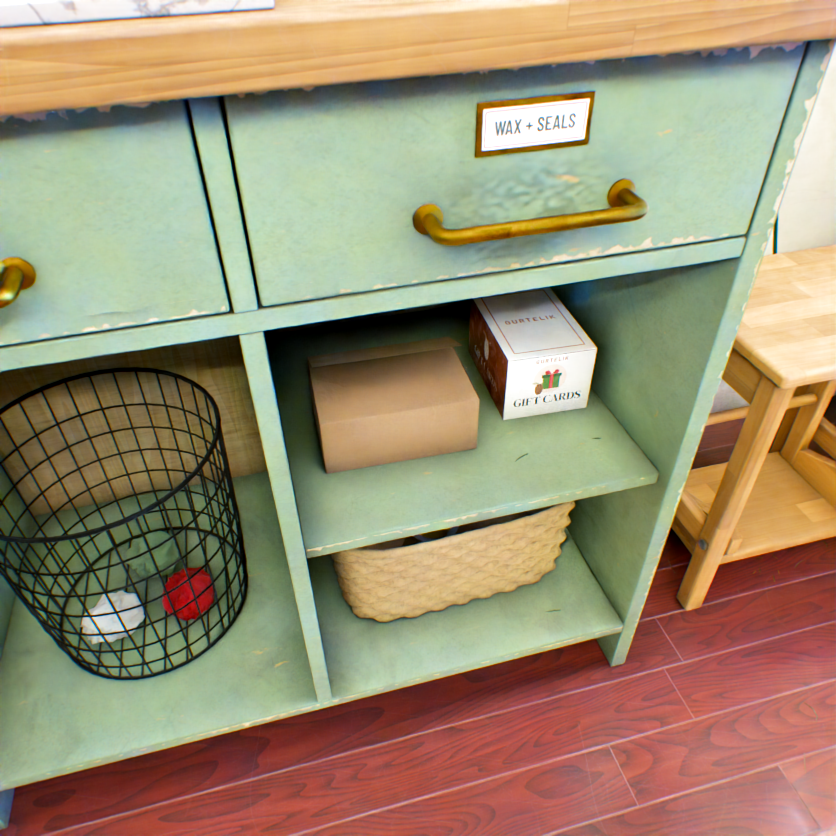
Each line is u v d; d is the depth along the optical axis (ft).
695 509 3.257
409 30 1.210
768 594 3.509
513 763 2.887
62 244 1.384
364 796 2.802
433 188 1.509
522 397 2.667
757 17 1.353
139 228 1.402
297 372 3.028
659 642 3.312
